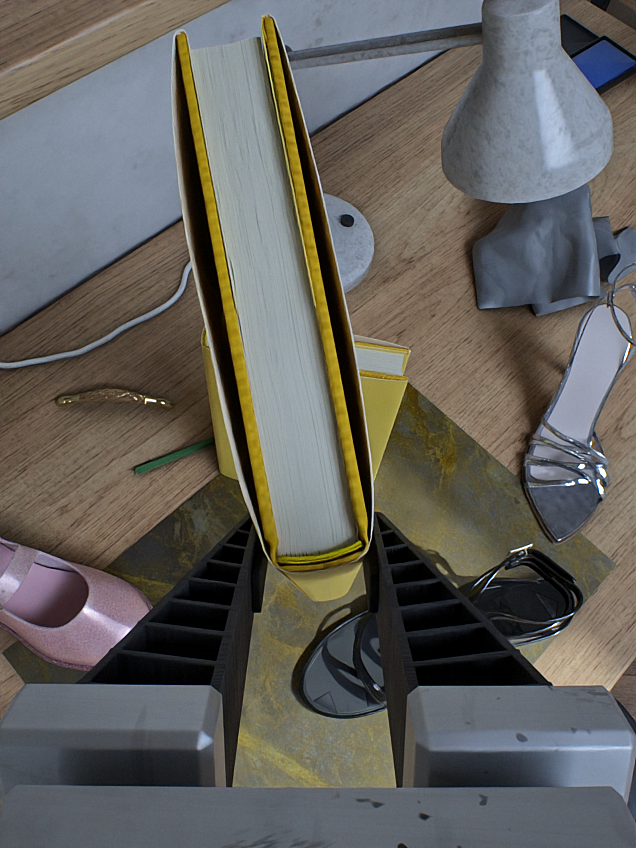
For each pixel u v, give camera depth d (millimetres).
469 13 1025
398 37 575
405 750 101
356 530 163
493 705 95
